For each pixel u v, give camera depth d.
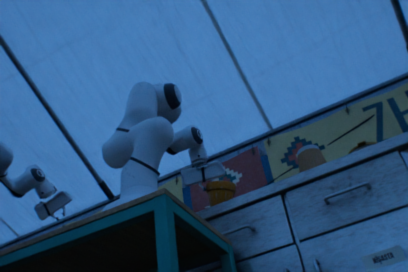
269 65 2.263
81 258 1.165
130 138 1.298
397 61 2.178
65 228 1.032
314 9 2.114
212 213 1.337
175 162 2.632
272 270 1.160
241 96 2.363
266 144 2.371
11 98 2.589
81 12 2.244
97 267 1.228
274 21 2.154
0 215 2.998
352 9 2.092
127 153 1.308
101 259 1.186
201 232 1.055
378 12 2.082
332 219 1.148
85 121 2.584
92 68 2.404
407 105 2.051
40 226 3.029
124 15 2.208
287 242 1.179
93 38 2.308
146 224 1.049
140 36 2.251
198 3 2.148
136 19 2.210
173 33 2.231
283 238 1.191
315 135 2.235
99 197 2.838
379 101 2.139
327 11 2.111
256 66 2.273
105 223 0.981
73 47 2.364
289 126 2.342
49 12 2.292
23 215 2.985
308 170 1.245
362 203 1.128
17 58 2.460
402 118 2.036
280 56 2.235
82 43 2.339
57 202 2.198
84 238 1.003
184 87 2.374
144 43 2.269
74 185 2.820
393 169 1.132
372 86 2.254
